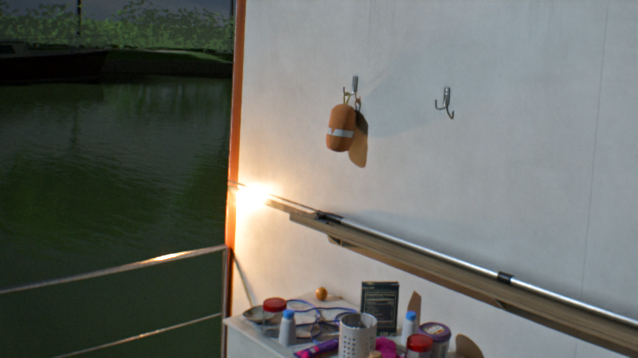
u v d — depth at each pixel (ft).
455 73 7.152
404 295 7.729
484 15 6.877
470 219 7.047
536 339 6.513
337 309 8.119
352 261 8.338
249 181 9.873
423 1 7.453
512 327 6.705
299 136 9.039
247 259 9.940
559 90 6.293
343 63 8.399
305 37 8.915
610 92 5.944
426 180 7.465
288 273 9.251
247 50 9.856
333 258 8.588
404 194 7.703
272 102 9.451
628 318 5.659
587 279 6.128
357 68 8.221
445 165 7.271
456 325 7.203
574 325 5.682
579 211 6.173
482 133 6.918
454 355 7.112
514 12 6.625
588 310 5.913
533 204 6.511
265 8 9.527
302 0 8.944
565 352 6.293
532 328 6.543
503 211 6.755
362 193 8.194
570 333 6.255
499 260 6.801
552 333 6.389
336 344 6.984
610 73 5.941
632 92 5.805
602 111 5.999
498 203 6.796
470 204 7.043
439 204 7.340
